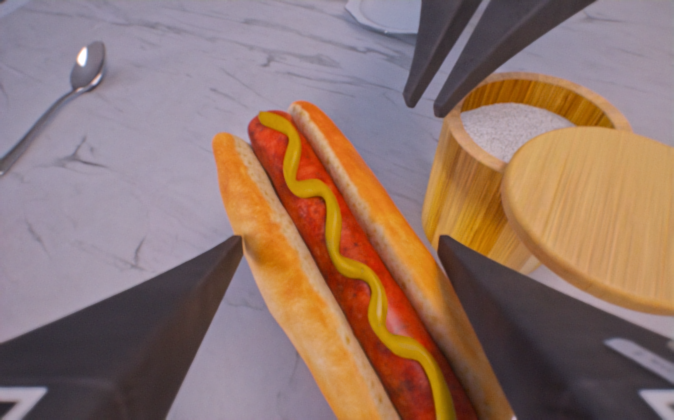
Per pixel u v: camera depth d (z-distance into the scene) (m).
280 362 0.202
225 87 0.372
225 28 0.453
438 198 0.212
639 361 0.064
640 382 0.059
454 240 0.130
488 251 0.204
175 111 0.350
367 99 0.348
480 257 0.114
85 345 0.070
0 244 0.261
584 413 0.056
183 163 0.305
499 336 0.085
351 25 0.442
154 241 0.257
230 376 0.198
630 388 0.058
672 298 0.112
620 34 0.401
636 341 0.070
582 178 0.143
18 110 0.364
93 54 0.391
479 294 0.097
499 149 0.183
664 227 0.127
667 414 0.053
